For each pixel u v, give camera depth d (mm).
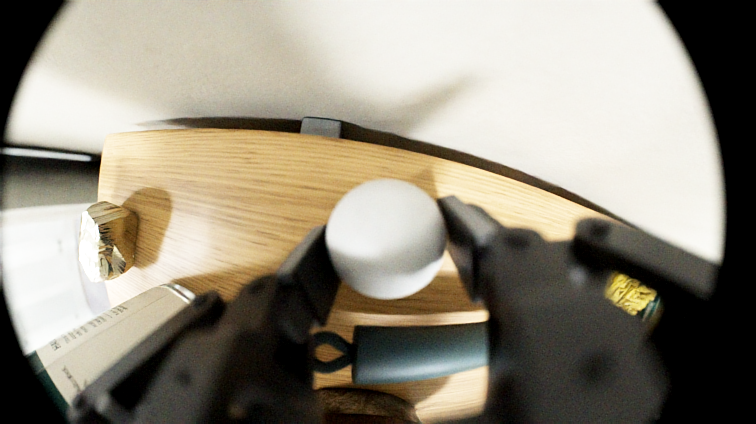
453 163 94
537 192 97
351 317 98
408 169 93
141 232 90
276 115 116
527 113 58
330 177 92
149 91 65
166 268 92
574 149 66
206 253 93
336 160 92
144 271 92
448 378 106
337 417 74
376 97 80
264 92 83
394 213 54
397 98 78
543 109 51
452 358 60
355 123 118
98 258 58
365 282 57
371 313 98
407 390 105
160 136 85
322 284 63
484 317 102
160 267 92
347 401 88
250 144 89
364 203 58
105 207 66
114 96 57
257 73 65
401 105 84
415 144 139
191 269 93
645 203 68
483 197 96
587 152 61
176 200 89
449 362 60
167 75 55
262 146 90
